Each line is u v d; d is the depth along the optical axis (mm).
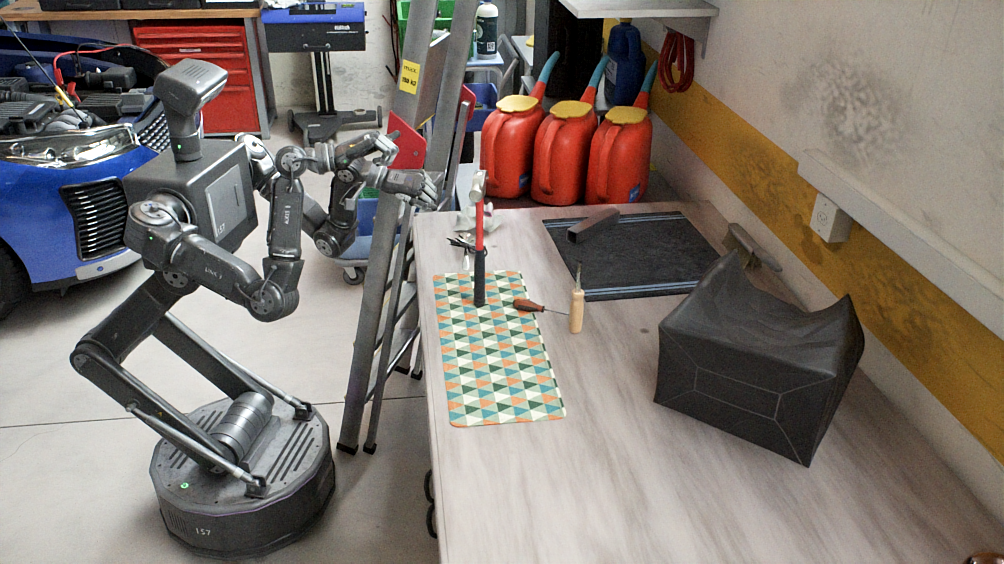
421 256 1992
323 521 2338
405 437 2667
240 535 2107
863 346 1512
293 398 2358
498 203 2500
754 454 1366
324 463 2252
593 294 1828
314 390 2886
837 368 1254
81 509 2368
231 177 1848
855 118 1578
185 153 1760
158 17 4719
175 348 2272
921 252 1341
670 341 1381
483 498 1268
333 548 2250
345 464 2550
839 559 1169
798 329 1428
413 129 1961
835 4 1626
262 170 1975
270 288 1562
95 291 3487
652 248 2037
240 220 1914
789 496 1280
